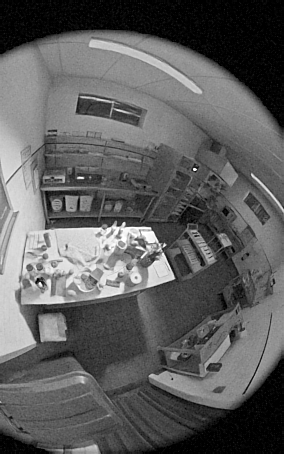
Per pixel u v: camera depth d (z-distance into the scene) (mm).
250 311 869
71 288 925
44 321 973
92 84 793
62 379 355
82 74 548
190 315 1725
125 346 1346
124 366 1140
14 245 830
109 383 941
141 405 494
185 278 1891
